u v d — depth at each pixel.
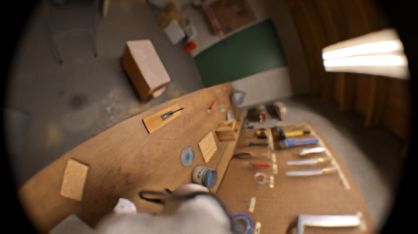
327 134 0.401
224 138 0.760
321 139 0.397
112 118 0.697
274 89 1.572
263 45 1.318
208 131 0.684
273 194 0.327
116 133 0.218
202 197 0.080
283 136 0.606
